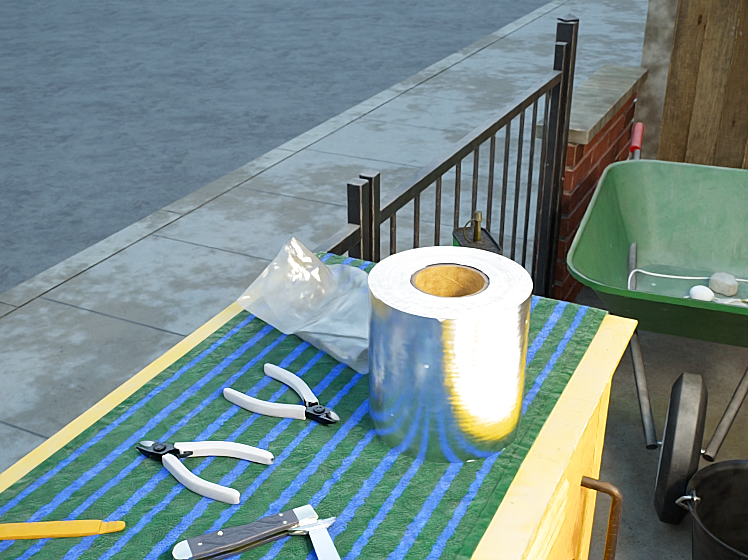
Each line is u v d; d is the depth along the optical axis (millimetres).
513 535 702
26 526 702
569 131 2619
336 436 811
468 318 714
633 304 1957
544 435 818
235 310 1034
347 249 1479
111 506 729
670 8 3158
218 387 883
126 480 758
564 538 959
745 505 1868
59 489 747
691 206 2531
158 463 778
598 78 3133
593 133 2657
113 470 770
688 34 3182
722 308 1798
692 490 1720
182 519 715
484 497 737
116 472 767
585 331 980
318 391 876
